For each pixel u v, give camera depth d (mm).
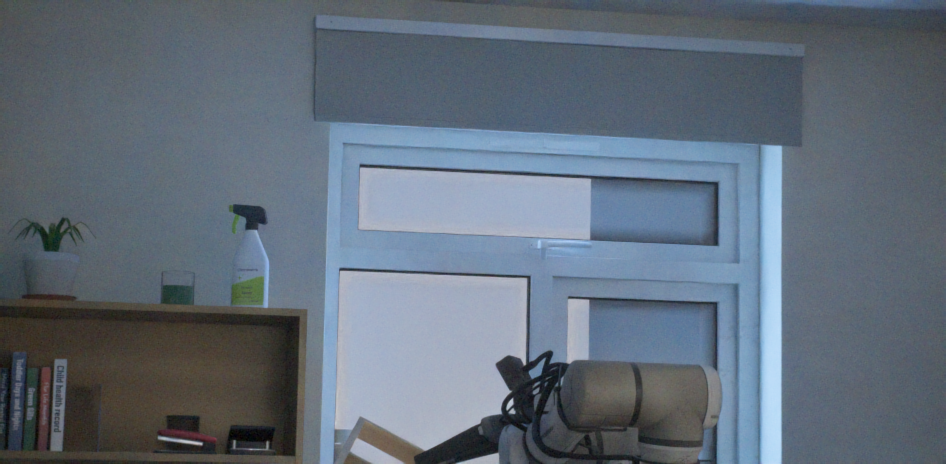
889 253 5954
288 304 5645
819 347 5886
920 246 5972
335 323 5847
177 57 5672
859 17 5916
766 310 5999
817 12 5867
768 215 6018
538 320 5947
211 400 5548
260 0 5729
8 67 5592
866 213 5956
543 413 2679
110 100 5628
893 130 5999
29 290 5315
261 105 5696
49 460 5308
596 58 5840
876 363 5909
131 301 5575
